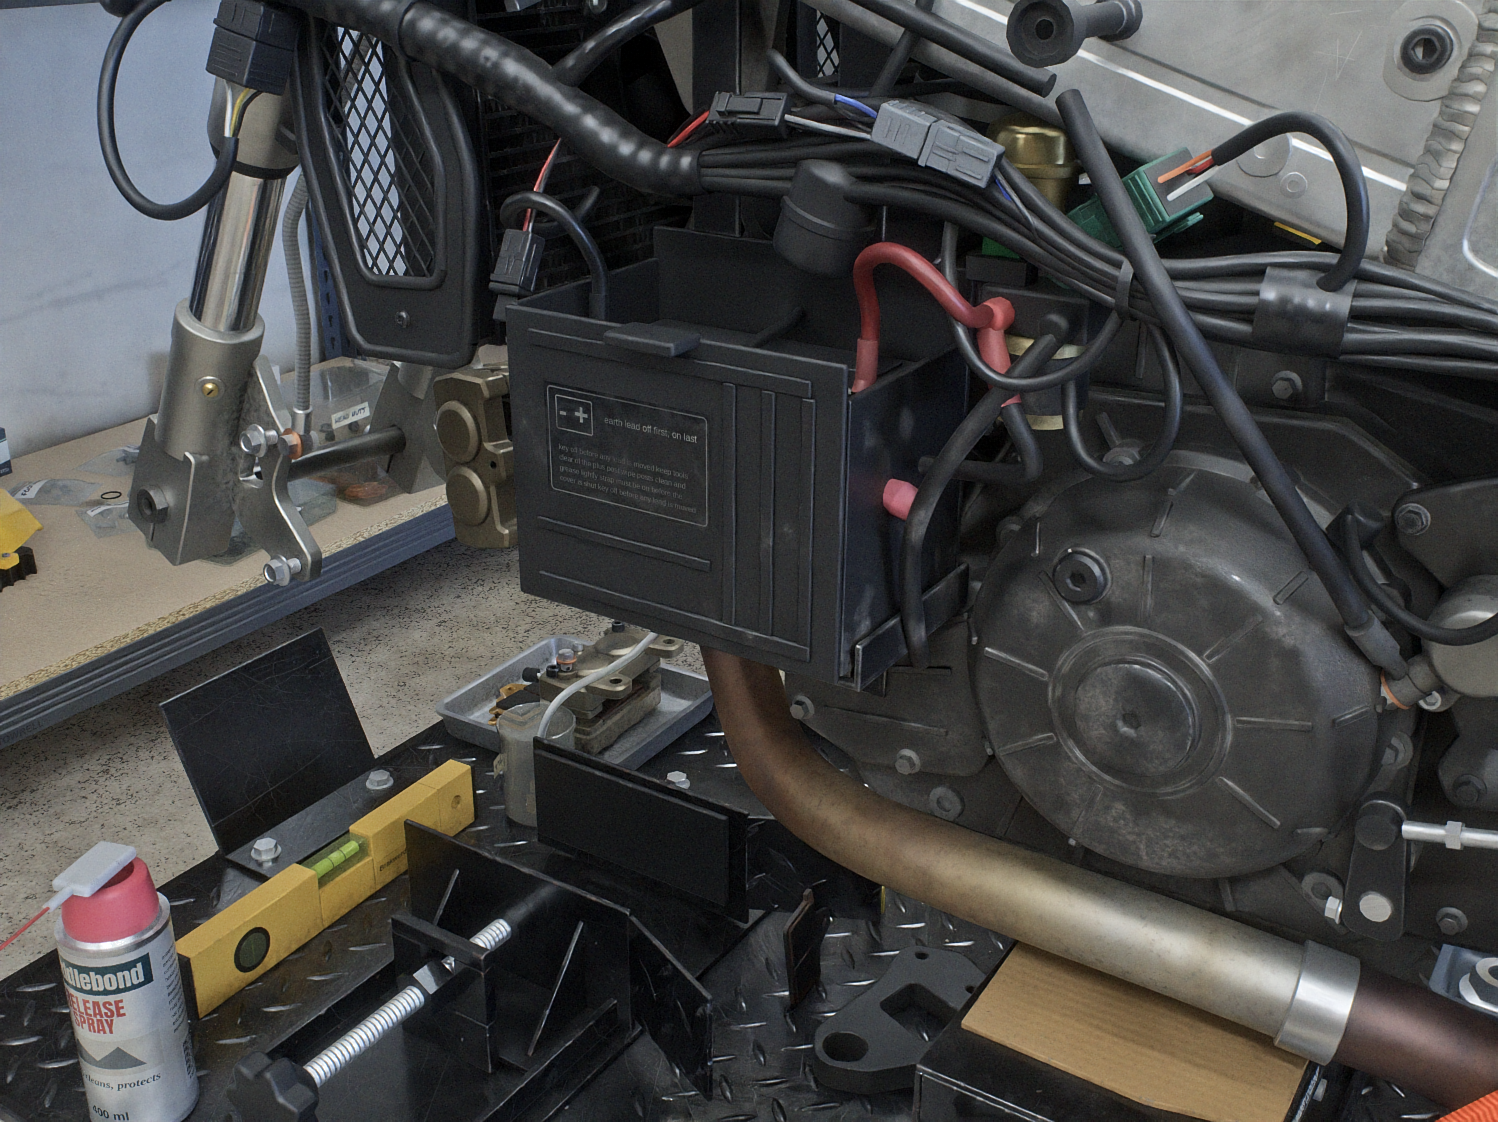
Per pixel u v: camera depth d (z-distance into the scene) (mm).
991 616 678
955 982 1100
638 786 1186
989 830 790
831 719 794
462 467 1119
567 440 677
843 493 610
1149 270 530
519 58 684
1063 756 677
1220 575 614
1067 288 595
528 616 2208
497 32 799
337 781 1358
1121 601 639
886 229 686
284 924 1143
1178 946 706
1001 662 680
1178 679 632
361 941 1172
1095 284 551
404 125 774
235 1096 924
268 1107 908
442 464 1216
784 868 1154
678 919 1189
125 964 938
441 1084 1025
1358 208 498
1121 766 653
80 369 2315
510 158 823
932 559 696
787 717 896
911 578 647
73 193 2244
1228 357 663
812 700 796
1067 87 581
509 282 694
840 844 810
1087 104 580
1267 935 707
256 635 2148
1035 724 680
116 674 1725
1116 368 692
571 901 1057
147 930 949
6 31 2109
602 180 888
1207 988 700
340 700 1375
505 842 1291
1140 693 637
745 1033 1082
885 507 642
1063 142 656
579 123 676
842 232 624
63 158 2219
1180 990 709
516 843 1291
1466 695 597
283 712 1329
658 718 1474
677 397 637
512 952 1109
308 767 1338
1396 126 534
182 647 1797
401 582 2311
